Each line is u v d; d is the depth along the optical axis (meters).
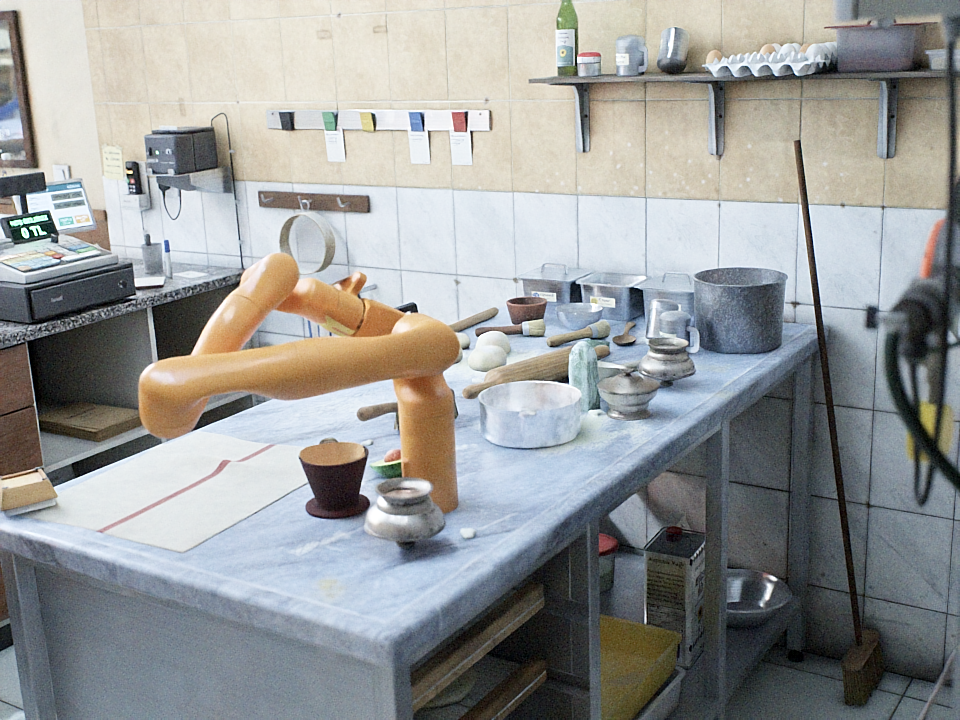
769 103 3.090
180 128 4.065
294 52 3.888
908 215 2.970
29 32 4.554
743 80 3.113
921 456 1.275
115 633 2.073
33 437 3.555
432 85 3.632
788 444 3.288
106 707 2.142
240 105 4.068
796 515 3.250
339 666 1.789
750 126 3.132
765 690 3.225
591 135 3.386
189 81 4.168
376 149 3.803
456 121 3.592
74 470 4.300
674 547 2.933
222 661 1.934
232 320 1.928
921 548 3.156
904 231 2.985
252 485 2.211
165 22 4.162
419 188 3.751
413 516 1.863
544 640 2.255
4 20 4.577
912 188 2.950
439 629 1.714
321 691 1.824
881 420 3.132
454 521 2.011
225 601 1.788
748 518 3.408
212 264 4.322
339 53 3.791
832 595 3.325
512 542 1.907
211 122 4.140
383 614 1.702
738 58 2.896
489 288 3.698
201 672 1.971
